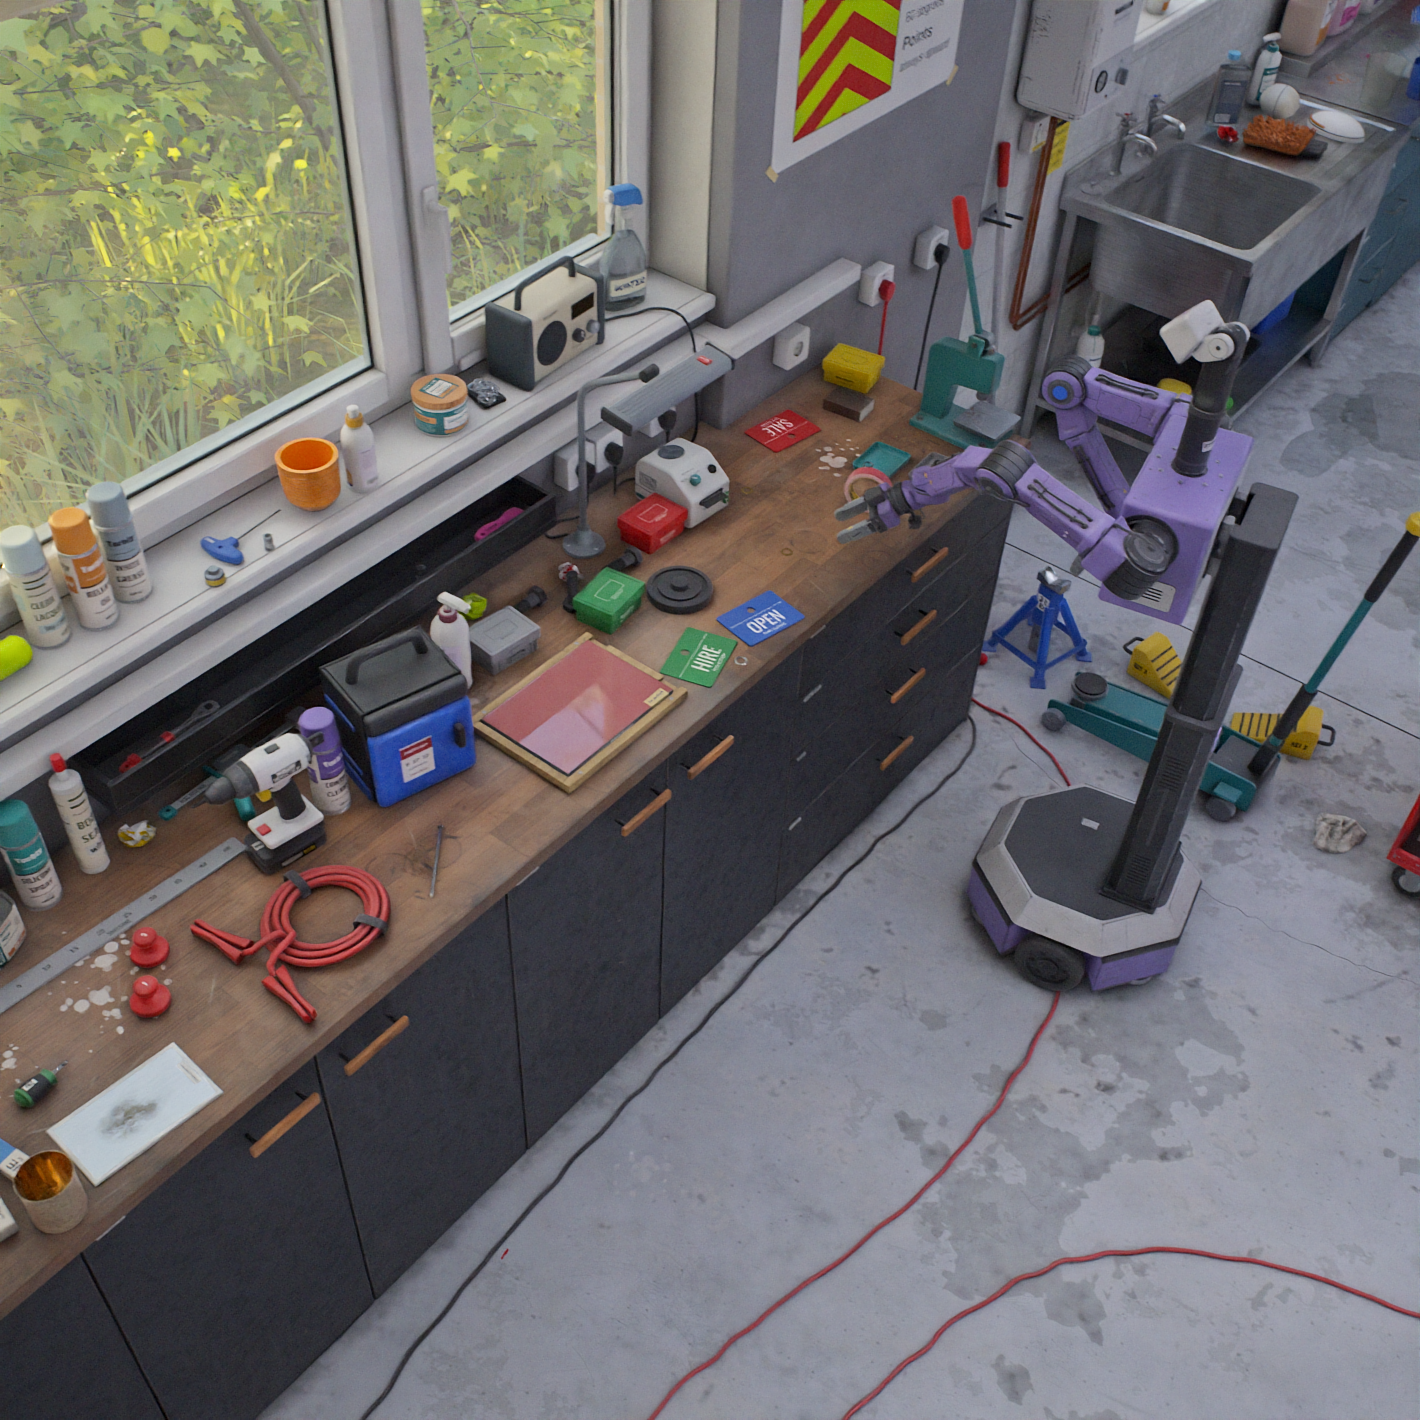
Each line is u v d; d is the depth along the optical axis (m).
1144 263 4.764
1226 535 2.996
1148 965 3.708
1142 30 4.674
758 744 3.357
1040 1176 3.426
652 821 3.125
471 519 3.233
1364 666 4.645
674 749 3.013
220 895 2.692
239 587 2.756
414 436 3.079
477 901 2.702
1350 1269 3.298
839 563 3.388
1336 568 4.969
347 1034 2.593
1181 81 5.093
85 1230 2.255
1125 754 4.351
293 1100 2.558
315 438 2.874
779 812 3.637
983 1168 3.435
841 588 3.329
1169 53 4.912
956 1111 3.533
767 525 3.473
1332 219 4.959
